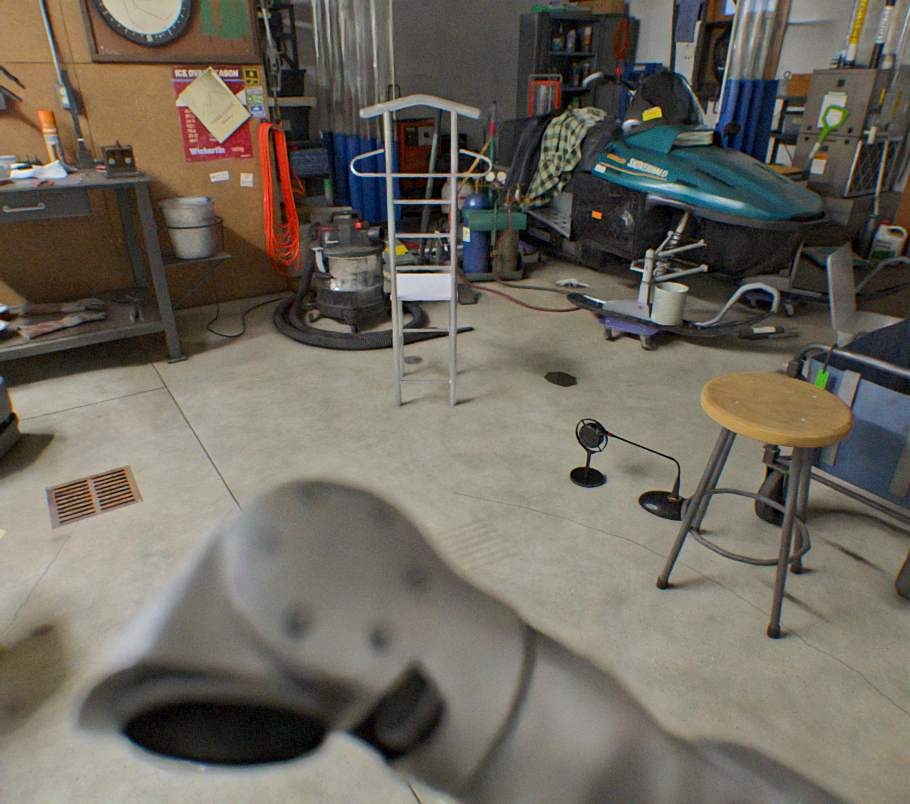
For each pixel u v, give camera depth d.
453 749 0.191
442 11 6.427
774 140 5.918
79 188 2.599
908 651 1.539
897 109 4.839
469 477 2.197
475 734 0.192
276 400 2.710
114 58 3.092
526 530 1.943
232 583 0.168
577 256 4.306
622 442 2.410
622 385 2.852
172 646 0.155
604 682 0.220
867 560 1.828
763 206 2.969
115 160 2.724
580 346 3.260
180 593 0.165
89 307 3.118
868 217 5.046
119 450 2.347
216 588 0.170
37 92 2.994
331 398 2.728
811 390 1.552
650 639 1.569
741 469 2.248
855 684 1.455
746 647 1.548
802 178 4.572
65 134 3.114
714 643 1.559
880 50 4.529
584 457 2.315
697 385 2.855
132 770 1.270
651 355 3.159
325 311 3.430
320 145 5.384
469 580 0.222
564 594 1.704
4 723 1.361
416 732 0.200
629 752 0.214
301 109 5.244
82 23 2.991
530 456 2.319
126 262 3.479
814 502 2.075
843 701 1.416
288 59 5.162
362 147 5.147
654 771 0.223
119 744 1.319
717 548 1.577
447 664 0.193
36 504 2.051
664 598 1.692
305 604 0.170
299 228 4.109
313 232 3.957
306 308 3.511
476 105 7.045
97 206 3.304
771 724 1.365
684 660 1.513
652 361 3.093
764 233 3.010
